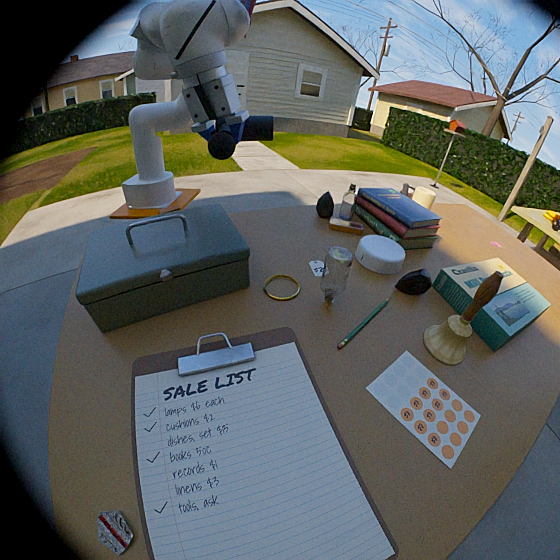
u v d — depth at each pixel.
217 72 0.242
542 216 1.618
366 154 5.330
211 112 0.285
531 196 4.417
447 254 0.637
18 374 0.677
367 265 0.502
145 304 0.297
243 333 0.335
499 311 0.408
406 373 0.336
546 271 0.759
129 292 0.270
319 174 3.405
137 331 0.296
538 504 0.751
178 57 0.198
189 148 3.651
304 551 0.165
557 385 0.364
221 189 2.463
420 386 0.324
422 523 0.197
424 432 0.275
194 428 0.227
